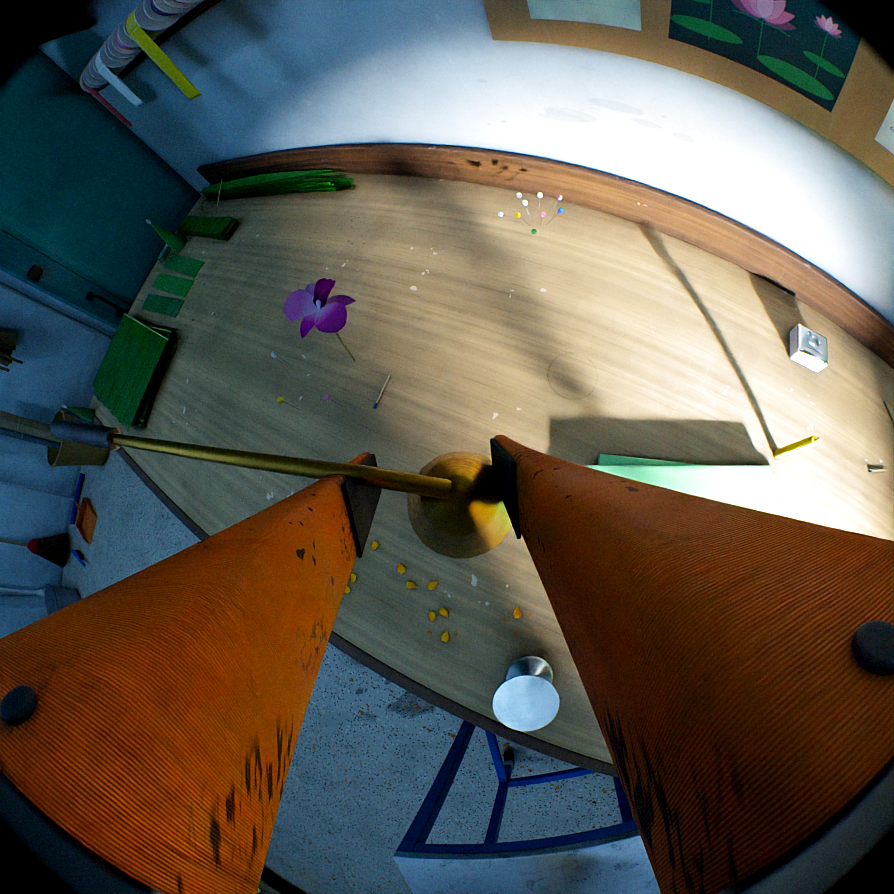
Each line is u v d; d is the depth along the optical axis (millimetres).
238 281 591
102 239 581
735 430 375
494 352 456
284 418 508
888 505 292
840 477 326
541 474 62
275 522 52
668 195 368
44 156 295
